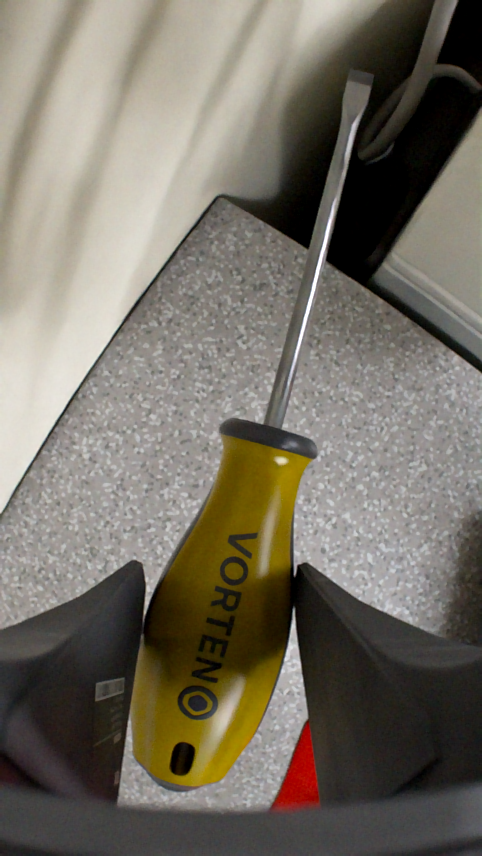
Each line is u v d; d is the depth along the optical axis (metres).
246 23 0.243
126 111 0.218
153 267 0.389
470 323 0.412
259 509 0.134
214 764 0.130
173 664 0.127
